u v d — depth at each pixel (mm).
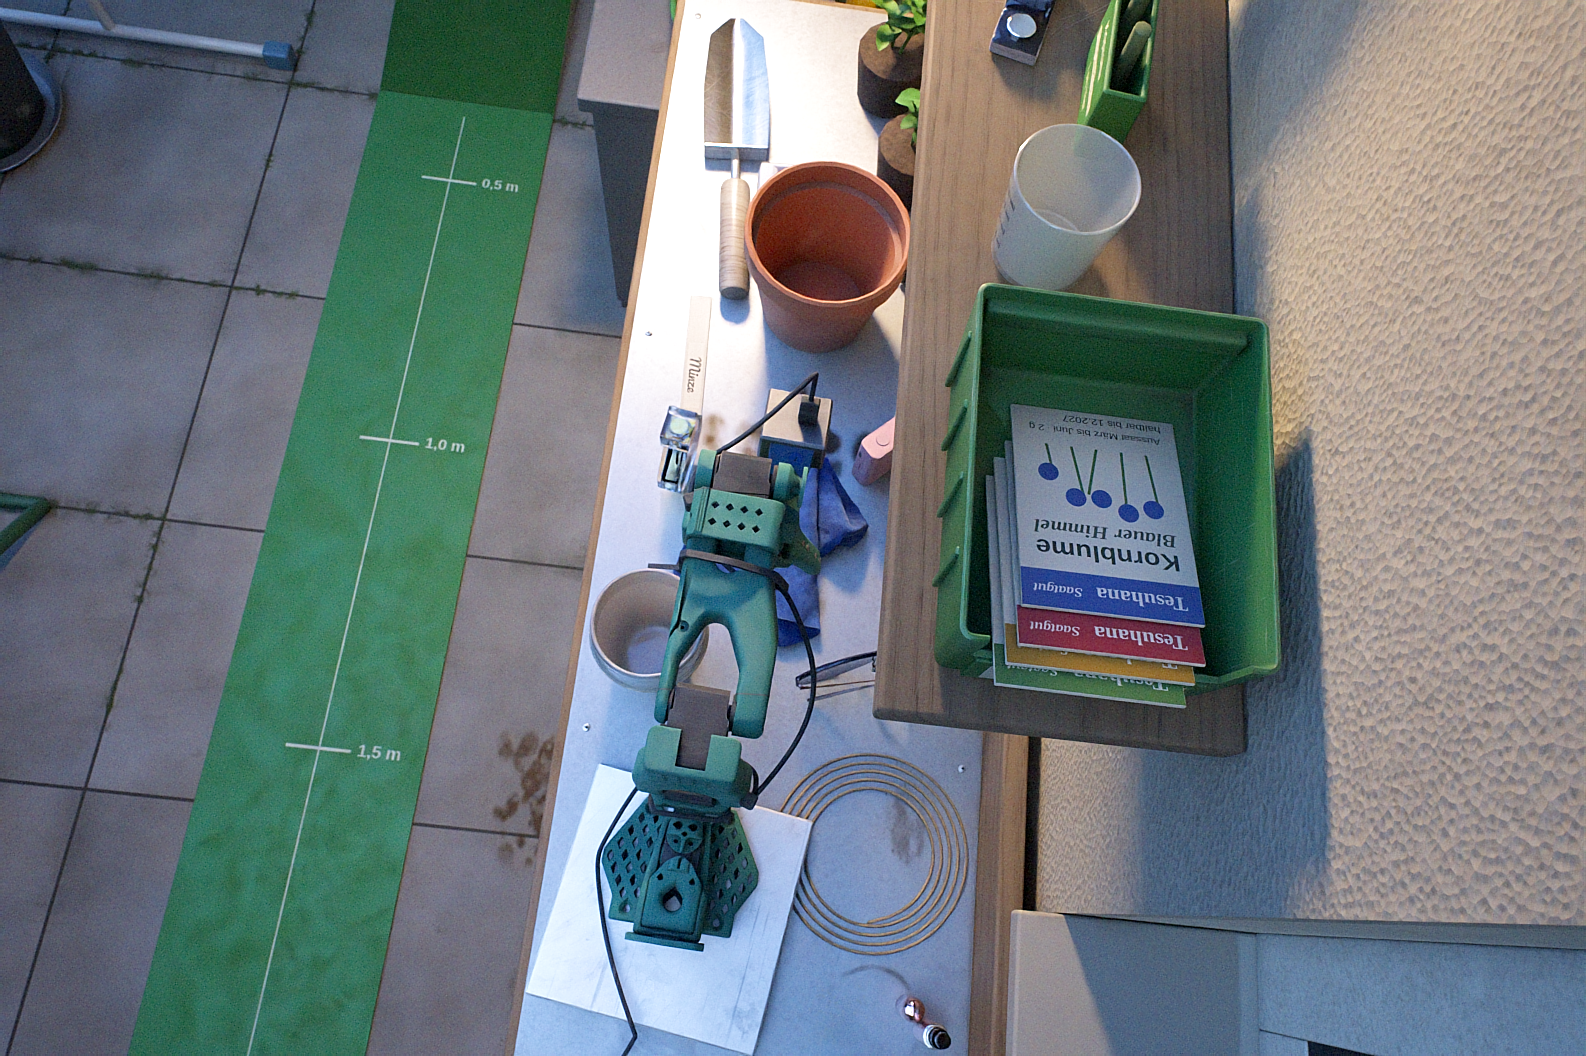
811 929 816
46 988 1490
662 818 802
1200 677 475
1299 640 476
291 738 1610
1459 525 378
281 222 1865
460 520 1730
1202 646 511
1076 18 627
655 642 867
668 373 944
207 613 1659
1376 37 472
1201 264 584
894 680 502
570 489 1766
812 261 980
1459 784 362
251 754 1598
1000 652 468
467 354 1816
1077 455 528
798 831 823
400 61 1964
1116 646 471
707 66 1016
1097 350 527
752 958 794
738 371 950
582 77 1384
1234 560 492
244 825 1569
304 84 1948
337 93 1950
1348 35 497
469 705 1650
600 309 1866
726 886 807
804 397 697
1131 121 565
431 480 1746
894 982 812
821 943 816
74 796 1566
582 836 809
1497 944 518
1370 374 445
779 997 802
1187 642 476
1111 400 550
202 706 1618
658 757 586
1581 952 470
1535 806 328
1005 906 777
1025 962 728
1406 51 448
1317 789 447
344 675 1643
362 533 1711
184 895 1535
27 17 1906
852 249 953
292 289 1830
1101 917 760
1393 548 415
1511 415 359
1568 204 345
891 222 899
